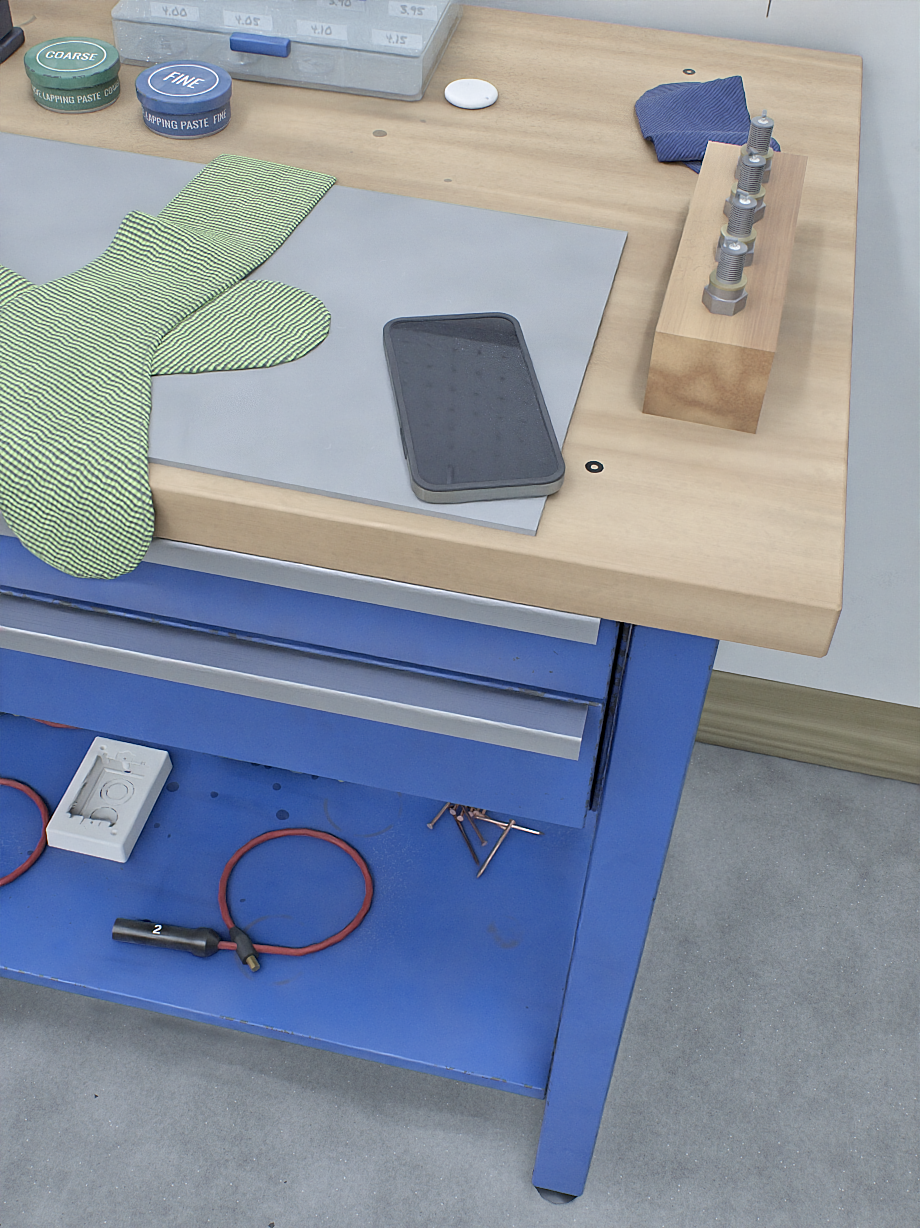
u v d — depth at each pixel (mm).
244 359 801
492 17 1162
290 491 733
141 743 1499
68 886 1371
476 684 844
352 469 741
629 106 1058
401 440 752
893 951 1584
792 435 783
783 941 1588
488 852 1418
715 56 1126
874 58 1151
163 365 794
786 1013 1525
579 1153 1280
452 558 722
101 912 1352
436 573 732
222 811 1441
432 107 1045
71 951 1321
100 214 912
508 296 863
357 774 933
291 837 1421
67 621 867
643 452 767
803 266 908
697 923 1600
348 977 1313
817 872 1656
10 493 746
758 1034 1506
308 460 745
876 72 1159
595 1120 1228
